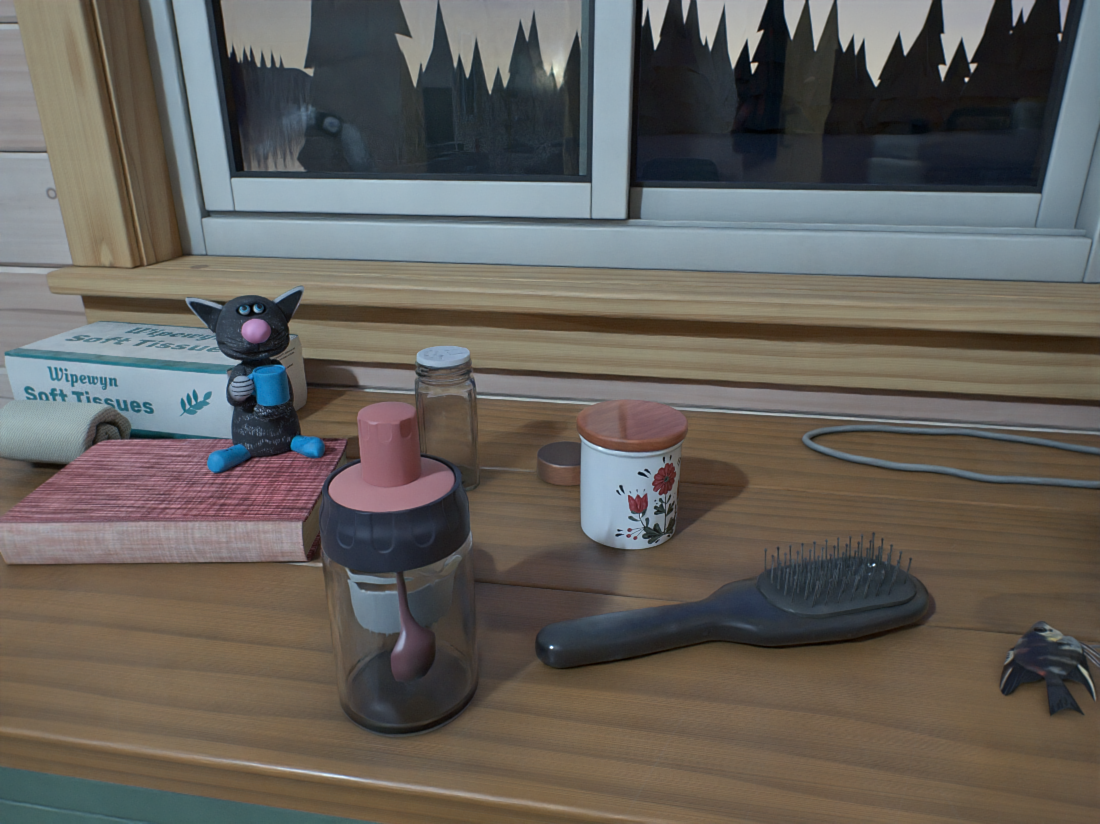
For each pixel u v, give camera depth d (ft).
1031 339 2.250
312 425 2.358
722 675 1.323
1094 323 2.111
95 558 1.632
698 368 2.447
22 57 2.495
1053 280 2.423
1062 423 2.366
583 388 2.585
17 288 2.810
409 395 2.601
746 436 2.276
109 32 2.455
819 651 1.381
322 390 2.647
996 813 1.065
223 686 1.300
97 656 1.371
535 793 1.097
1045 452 2.168
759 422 2.376
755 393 2.493
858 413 2.460
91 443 1.976
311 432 2.308
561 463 1.971
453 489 1.126
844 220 2.583
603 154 2.535
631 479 1.630
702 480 2.010
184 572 1.617
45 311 2.825
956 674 1.325
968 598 1.528
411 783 1.114
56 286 2.610
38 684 1.305
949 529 1.776
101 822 1.327
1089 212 2.400
